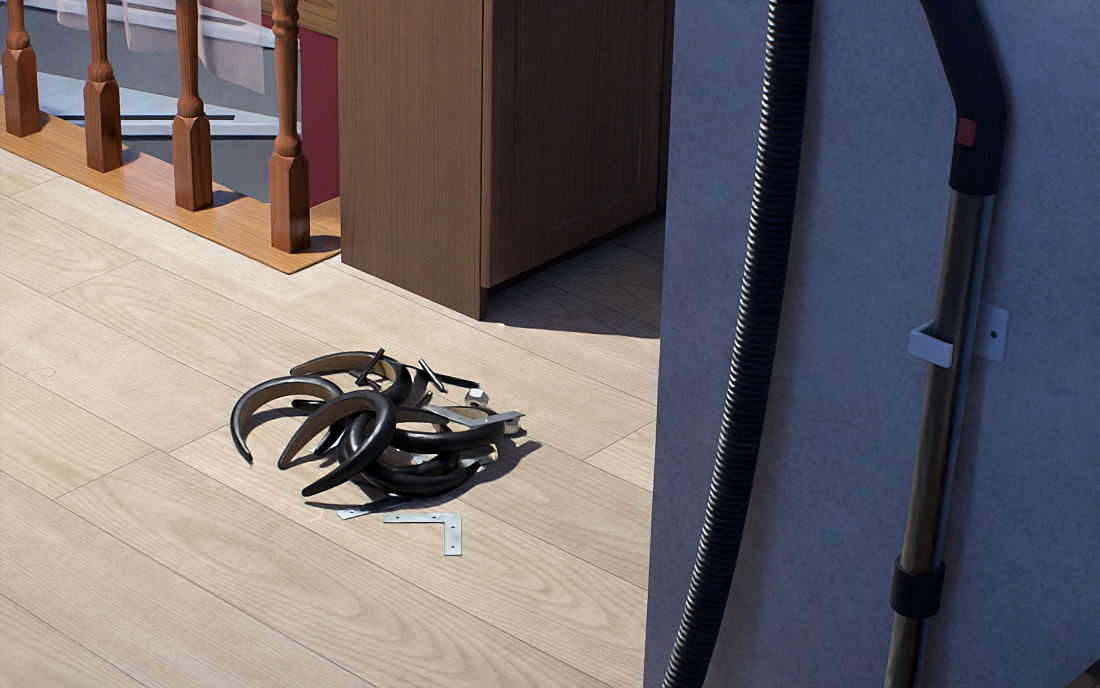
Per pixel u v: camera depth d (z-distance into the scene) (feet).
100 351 11.810
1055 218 6.586
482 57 11.514
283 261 12.696
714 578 7.503
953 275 6.657
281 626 9.757
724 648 8.065
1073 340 6.686
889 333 7.128
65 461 10.867
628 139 12.518
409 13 11.738
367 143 12.272
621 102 12.367
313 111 17.733
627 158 12.566
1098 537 6.860
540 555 10.276
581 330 12.114
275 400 11.414
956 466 7.129
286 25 12.221
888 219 6.983
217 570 10.110
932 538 7.009
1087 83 6.363
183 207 13.262
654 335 12.083
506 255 12.059
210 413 11.290
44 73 18.674
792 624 7.813
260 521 10.462
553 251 12.342
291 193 12.619
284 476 10.802
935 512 6.971
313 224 13.108
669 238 7.590
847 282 7.169
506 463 10.947
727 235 7.423
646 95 12.505
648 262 12.819
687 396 7.776
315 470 10.854
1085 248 6.553
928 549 7.023
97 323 12.073
